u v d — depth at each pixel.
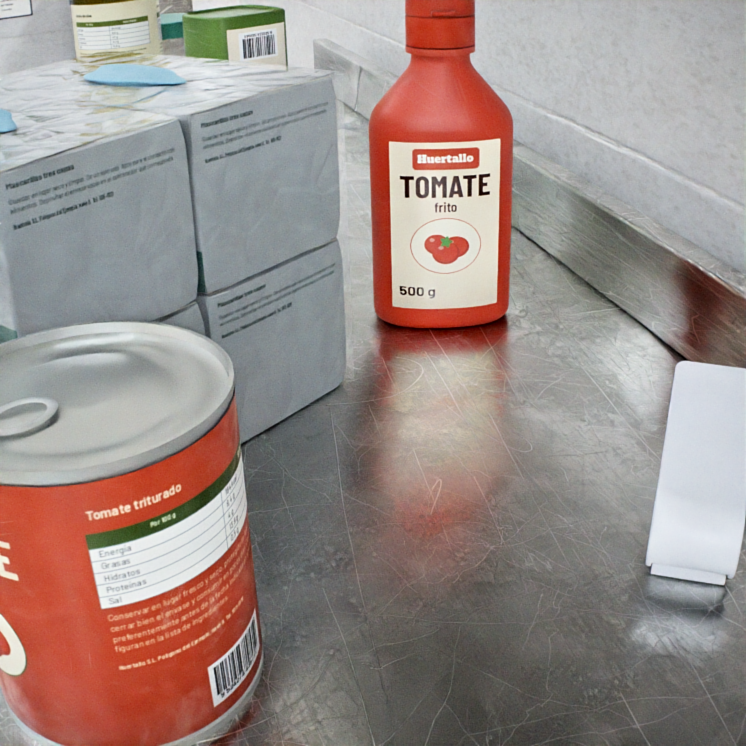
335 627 0.385
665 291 0.579
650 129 0.674
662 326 0.589
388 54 1.199
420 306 0.609
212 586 0.316
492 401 0.537
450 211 0.580
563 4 0.758
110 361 0.338
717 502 0.381
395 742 0.332
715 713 0.333
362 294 0.672
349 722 0.341
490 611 0.389
